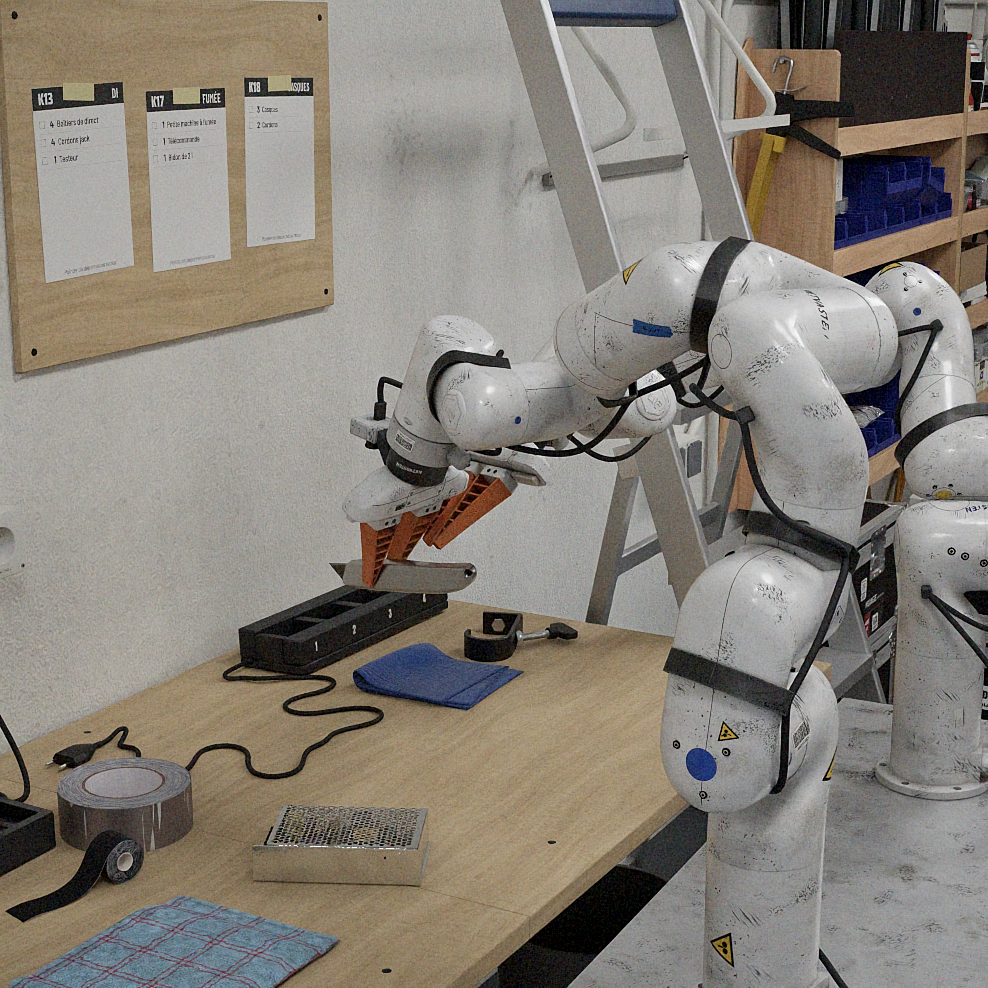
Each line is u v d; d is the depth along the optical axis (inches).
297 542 99.56
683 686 54.42
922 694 77.71
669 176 135.39
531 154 117.00
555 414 66.78
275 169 93.15
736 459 111.52
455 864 70.10
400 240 104.93
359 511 69.46
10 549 78.19
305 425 98.94
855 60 144.90
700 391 57.51
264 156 92.24
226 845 71.80
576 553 129.25
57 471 82.61
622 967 64.02
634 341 59.08
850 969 63.76
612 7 101.22
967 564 75.94
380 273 103.54
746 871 57.65
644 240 132.95
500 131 113.28
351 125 99.38
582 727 83.99
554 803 75.66
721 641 53.24
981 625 76.29
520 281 117.68
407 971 62.03
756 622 52.68
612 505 98.87
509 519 120.11
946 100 167.26
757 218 146.06
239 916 65.26
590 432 79.48
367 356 103.38
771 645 52.68
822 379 53.21
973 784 78.51
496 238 114.39
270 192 93.02
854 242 151.56
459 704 86.47
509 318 117.00
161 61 84.71
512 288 116.88
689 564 96.19
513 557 121.20
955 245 175.52
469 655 93.19
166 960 61.48
